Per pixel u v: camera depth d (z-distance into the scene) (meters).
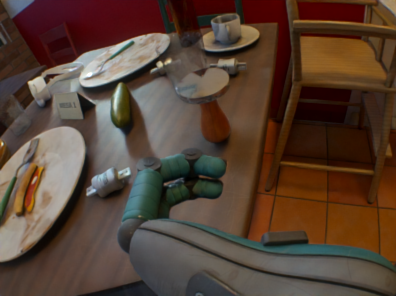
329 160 1.061
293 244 0.059
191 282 0.055
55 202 0.272
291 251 0.054
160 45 0.542
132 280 0.198
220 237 0.063
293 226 0.901
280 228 0.911
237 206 0.227
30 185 0.311
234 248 0.059
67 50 1.305
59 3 1.104
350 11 0.731
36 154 0.374
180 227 0.067
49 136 0.386
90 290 0.197
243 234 0.208
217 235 0.064
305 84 0.632
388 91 0.531
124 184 0.283
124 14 1.086
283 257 0.053
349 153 1.053
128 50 0.608
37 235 0.232
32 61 1.570
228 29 0.412
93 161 0.329
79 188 0.299
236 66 0.376
